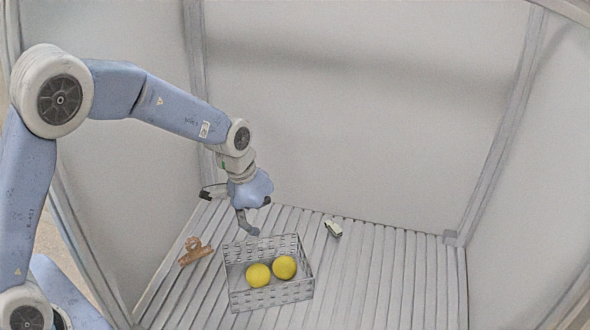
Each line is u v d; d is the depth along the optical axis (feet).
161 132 3.095
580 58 1.758
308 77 3.244
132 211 2.856
